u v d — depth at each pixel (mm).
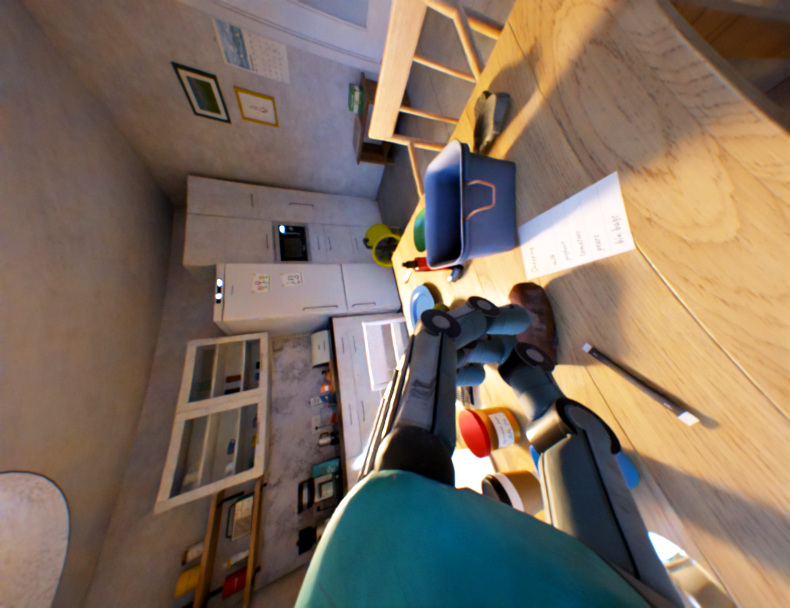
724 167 296
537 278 470
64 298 1867
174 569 2232
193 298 2999
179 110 2547
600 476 77
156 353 2710
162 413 2539
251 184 3257
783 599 303
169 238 3167
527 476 494
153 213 2927
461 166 431
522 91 495
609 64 380
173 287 2997
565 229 422
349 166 3250
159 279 2868
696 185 309
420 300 902
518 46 506
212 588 2241
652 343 343
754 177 282
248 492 2466
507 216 495
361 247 3223
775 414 283
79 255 2002
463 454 721
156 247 2886
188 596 2205
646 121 344
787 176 270
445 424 55
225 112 2571
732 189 291
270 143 2867
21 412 1632
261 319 2489
